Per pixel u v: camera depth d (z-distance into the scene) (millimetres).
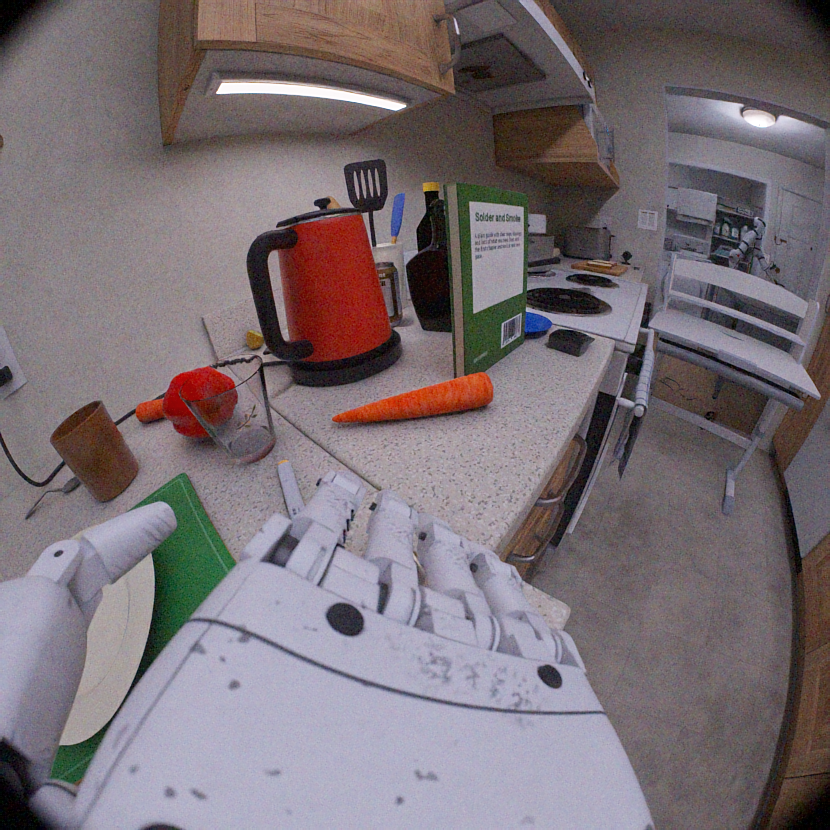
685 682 485
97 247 280
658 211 1138
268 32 142
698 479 1163
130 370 402
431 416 311
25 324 210
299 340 359
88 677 69
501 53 434
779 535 740
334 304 344
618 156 1107
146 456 288
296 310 350
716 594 686
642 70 686
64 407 305
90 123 158
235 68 176
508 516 202
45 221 181
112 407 387
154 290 396
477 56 459
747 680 371
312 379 382
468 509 211
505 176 1095
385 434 293
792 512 762
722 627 575
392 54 257
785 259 1493
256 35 137
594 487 1267
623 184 1187
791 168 926
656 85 700
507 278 350
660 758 315
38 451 267
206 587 153
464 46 419
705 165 1660
